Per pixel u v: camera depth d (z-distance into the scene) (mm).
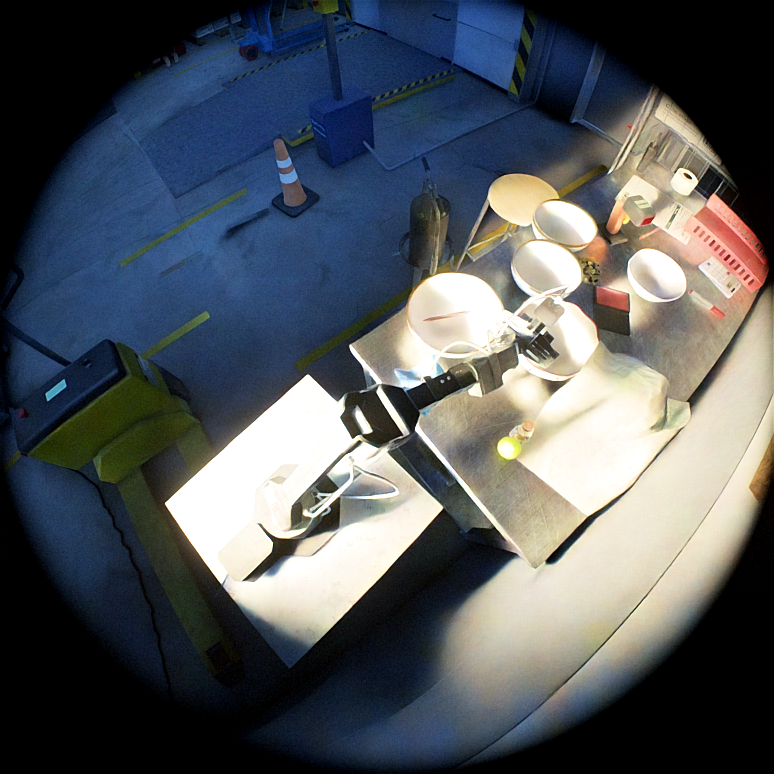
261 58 3397
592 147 2596
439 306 938
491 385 628
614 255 1034
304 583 726
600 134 2672
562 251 963
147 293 2119
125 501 1539
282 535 691
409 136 2653
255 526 724
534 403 855
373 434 484
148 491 1557
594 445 807
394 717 585
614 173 1193
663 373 876
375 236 2232
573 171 2467
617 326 930
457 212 2300
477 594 922
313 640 681
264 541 712
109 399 1235
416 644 893
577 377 791
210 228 2318
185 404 1672
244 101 2845
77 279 2205
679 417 826
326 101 2196
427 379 580
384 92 2800
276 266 2159
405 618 1216
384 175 2466
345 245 2209
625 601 436
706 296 972
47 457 1196
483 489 780
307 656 1357
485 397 865
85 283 2184
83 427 1236
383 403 544
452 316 911
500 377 634
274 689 1302
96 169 2737
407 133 2671
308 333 1964
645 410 747
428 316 928
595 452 801
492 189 1486
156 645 1360
